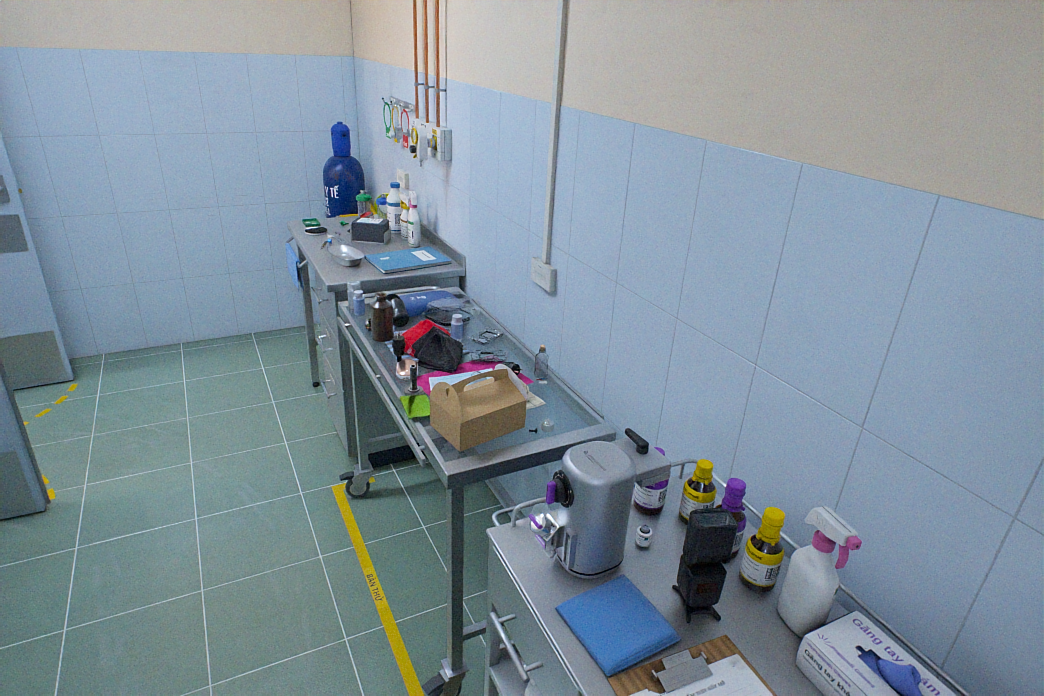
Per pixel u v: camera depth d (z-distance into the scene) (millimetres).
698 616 1118
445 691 1861
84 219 3441
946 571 1025
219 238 3777
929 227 963
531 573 1188
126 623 2117
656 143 1480
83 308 3613
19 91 3108
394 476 2865
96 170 3375
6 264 3116
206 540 2466
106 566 2329
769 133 1196
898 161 989
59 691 1897
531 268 2087
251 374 3617
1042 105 815
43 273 3460
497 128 2196
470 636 1834
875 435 1100
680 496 1406
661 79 1433
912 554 1073
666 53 1405
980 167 889
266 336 4053
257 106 3583
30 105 3148
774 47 1156
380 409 2785
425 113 2677
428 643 2102
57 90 3170
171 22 3260
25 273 3167
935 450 1010
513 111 2074
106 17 3139
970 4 868
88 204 3421
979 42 866
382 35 3161
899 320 1028
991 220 886
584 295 1868
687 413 1537
